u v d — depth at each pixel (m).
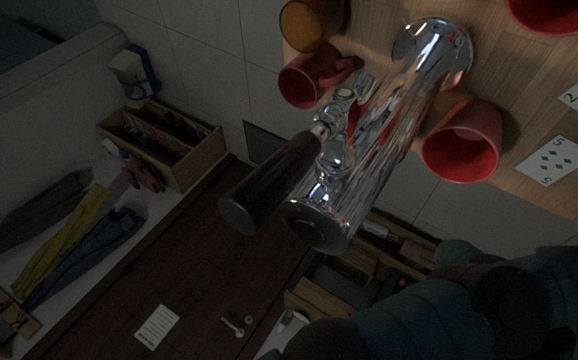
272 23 1.543
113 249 2.084
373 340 0.057
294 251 2.190
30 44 2.684
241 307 1.973
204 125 2.579
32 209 2.140
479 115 0.461
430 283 0.067
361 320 0.062
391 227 1.980
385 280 1.881
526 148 0.514
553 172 0.517
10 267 2.078
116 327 1.891
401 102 0.372
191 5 1.747
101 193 2.087
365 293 2.041
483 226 1.715
